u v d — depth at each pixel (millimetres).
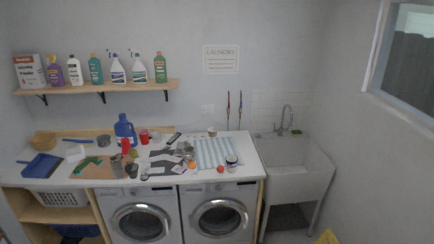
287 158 2241
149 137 1996
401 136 1157
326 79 1906
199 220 1774
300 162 2278
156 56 1708
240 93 2005
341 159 1724
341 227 1709
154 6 1668
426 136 980
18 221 1600
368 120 1420
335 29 1735
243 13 1760
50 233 1945
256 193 1761
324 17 1837
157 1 1656
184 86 1954
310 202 2243
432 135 966
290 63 1974
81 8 1606
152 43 1778
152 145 1908
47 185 1442
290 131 2272
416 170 1056
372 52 1371
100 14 1642
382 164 1299
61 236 1933
